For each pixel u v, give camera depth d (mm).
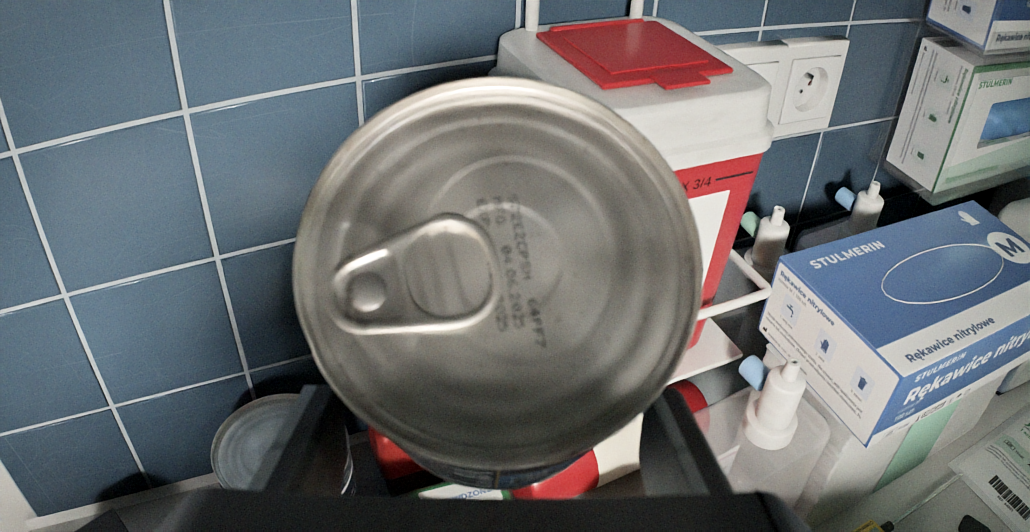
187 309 459
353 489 468
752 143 384
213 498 107
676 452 144
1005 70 563
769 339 523
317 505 108
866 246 509
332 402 166
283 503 107
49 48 331
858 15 555
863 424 446
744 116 375
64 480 493
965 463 578
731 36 514
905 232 526
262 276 470
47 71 337
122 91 362
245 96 396
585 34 407
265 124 411
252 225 445
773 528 103
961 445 598
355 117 433
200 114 390
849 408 456
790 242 695
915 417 457
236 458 440
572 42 397
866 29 568
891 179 709
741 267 476
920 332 437
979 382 482
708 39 508
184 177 407
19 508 498
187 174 407
